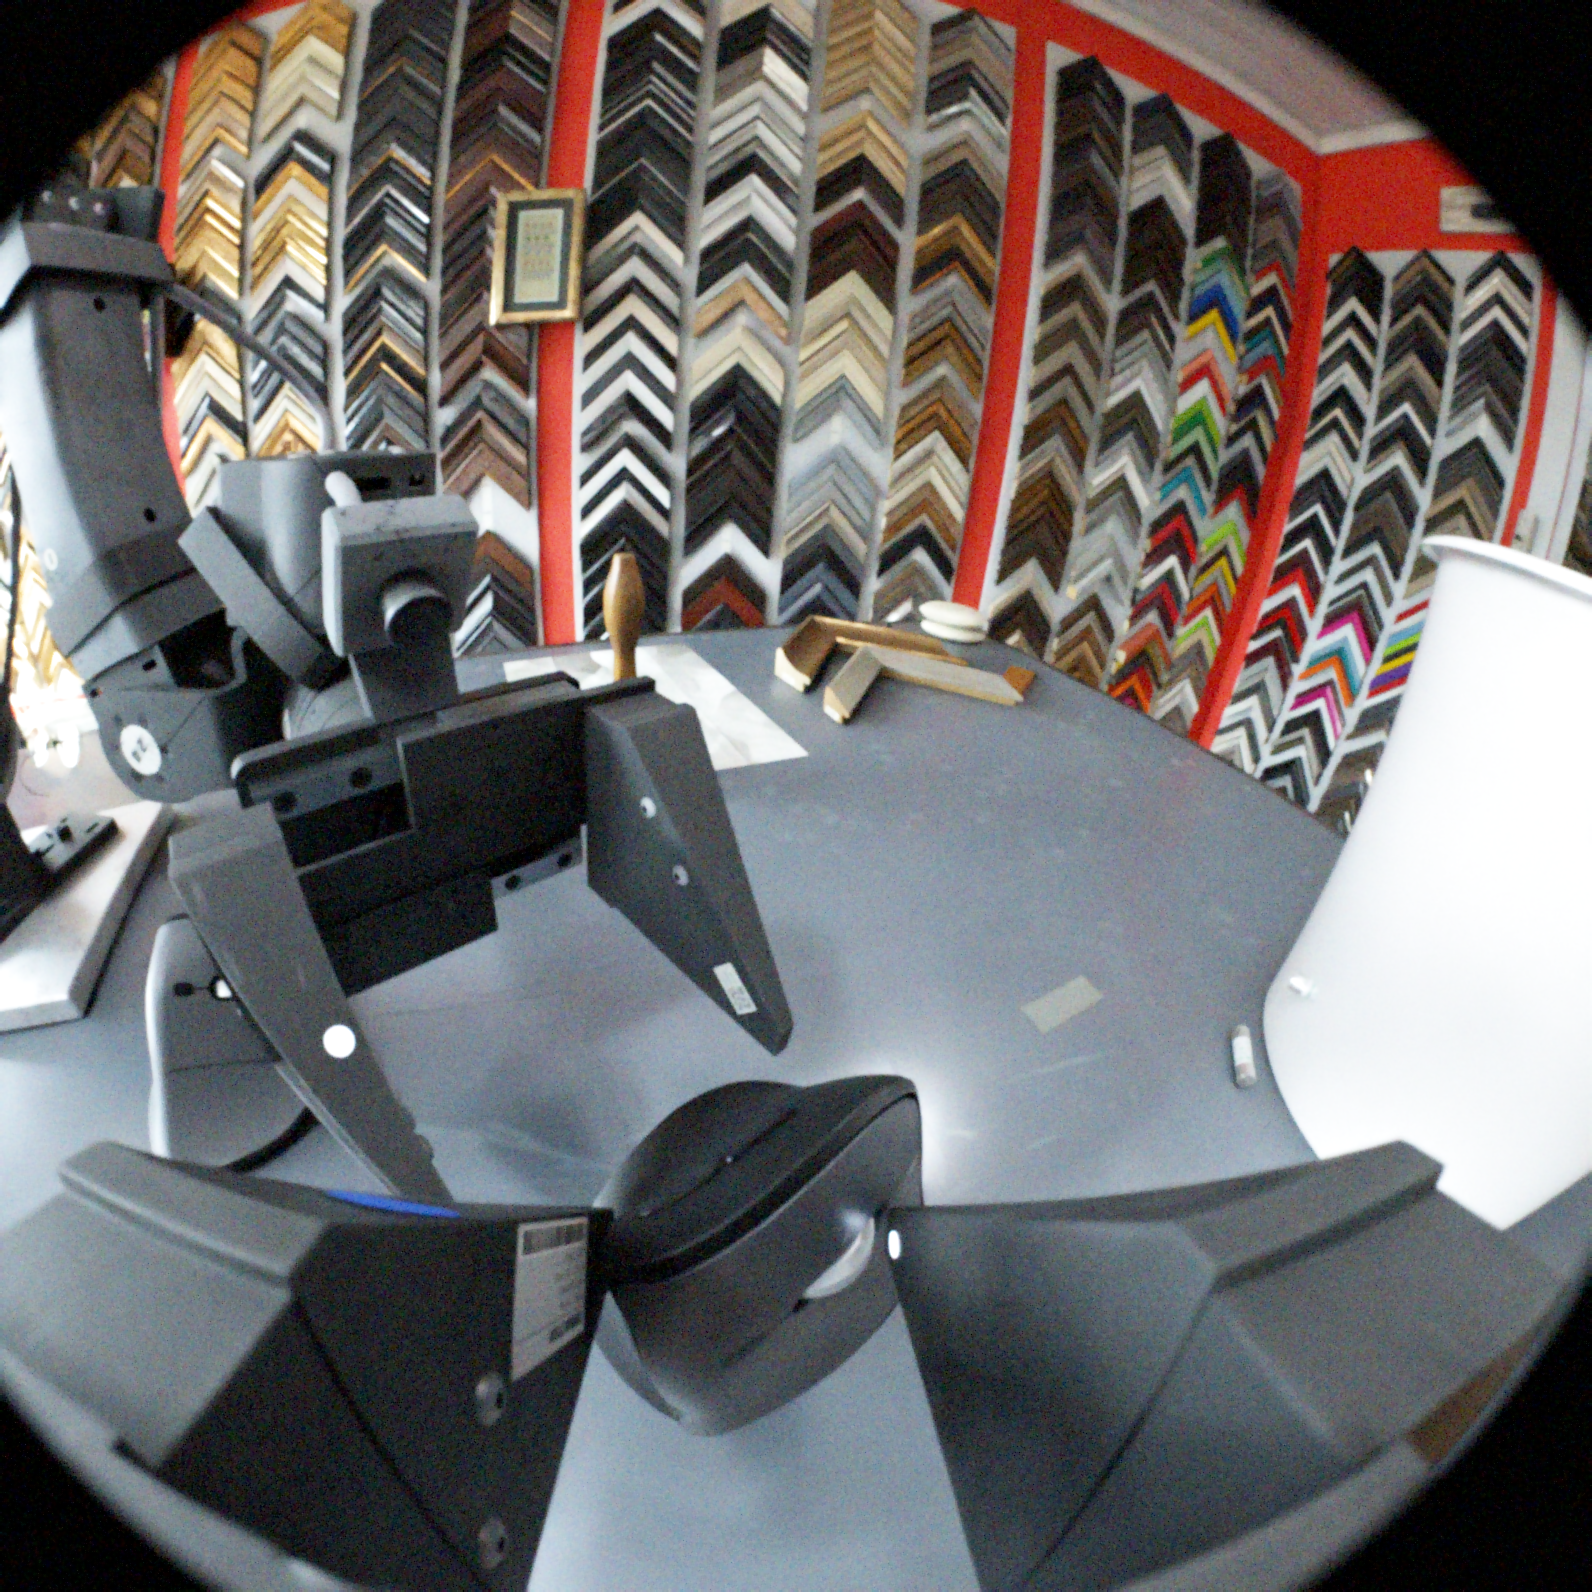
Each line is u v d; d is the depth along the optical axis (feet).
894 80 2.751
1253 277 3.661
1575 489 1.901
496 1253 0.166
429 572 0.430
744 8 2.282
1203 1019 0.902
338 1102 0.301
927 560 5.230
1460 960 0.452
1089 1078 0.810
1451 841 0.481
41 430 0.322
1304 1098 0.692
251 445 3.671
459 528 0.417
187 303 0.470
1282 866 1.332
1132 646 5.803
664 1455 0.396
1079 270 3.751
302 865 0.455
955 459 4.666
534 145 2.824
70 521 0.389
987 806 1.468
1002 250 3.731
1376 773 0.709
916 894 1.165
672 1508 0.350
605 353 3.898
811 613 5.308
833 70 2.691
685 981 0.944
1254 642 5.799
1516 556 0.332
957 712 1.969
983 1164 0.698
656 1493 0.361
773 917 1.085
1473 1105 0.411
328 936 0.456
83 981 0.675
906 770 1.592
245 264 2.795
